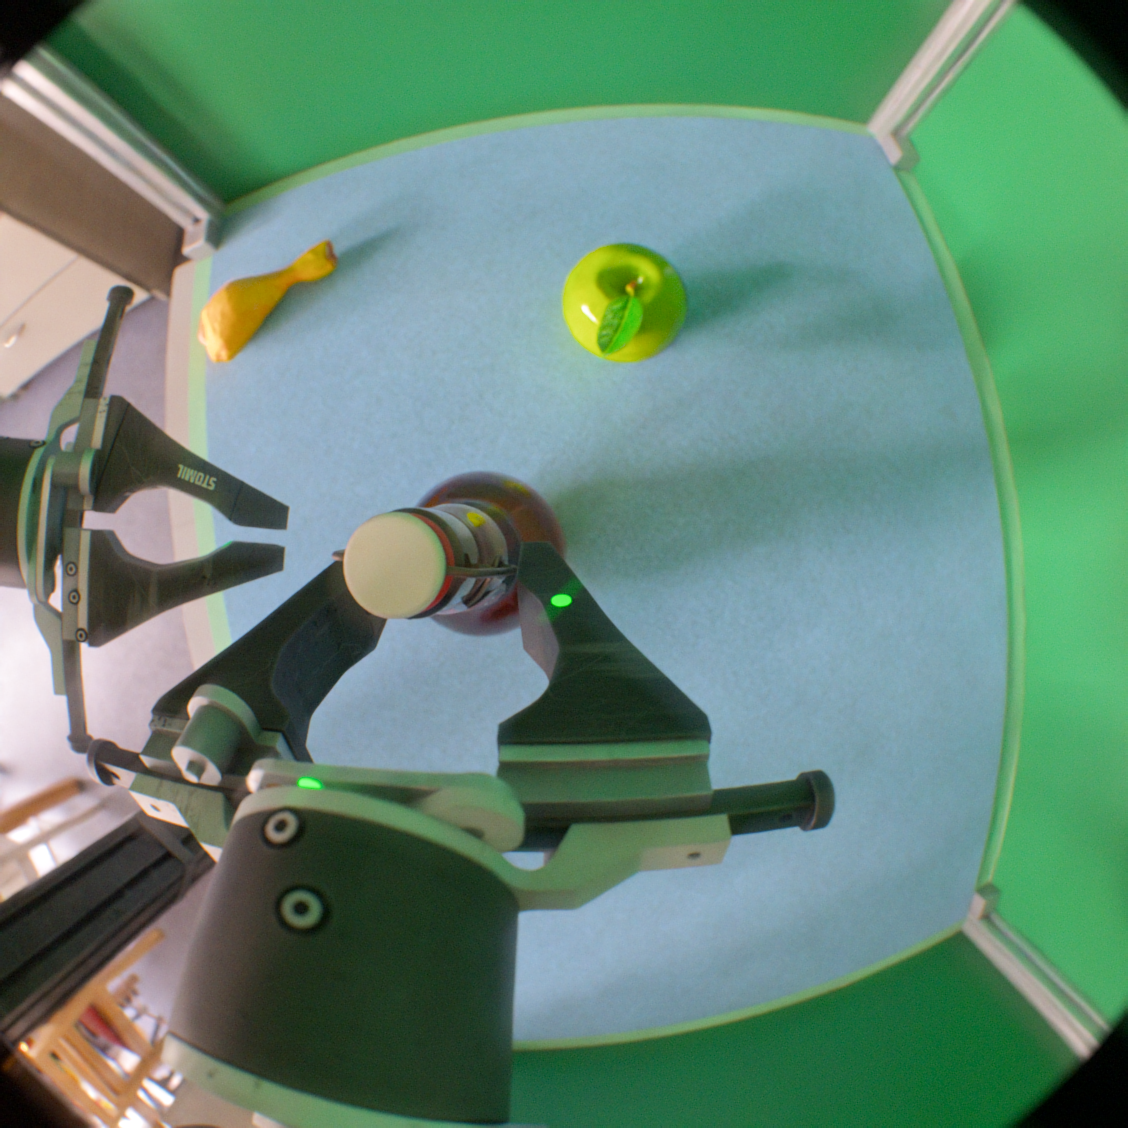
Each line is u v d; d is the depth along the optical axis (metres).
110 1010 0.733
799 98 0.324
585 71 0.305
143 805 0.095
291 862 0.063
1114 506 0.228
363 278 0.363
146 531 1.113
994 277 0.301
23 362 0.934
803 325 0.354
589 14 0.235
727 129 0.349
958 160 0.271
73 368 1.109
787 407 0.357
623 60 0.292
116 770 0.099
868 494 0.357
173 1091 0.774
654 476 0.362
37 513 0.123
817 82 0.295
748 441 0.359
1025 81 0.127
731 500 0.360
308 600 0.146
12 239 0.487
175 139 0.248
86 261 0.732
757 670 0.364
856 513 0.358
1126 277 0.147
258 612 0.373
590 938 0.375
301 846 0.065
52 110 0.112
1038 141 0.163
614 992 0.377
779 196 0.350
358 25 0.208
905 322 0.350
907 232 0.346
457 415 0.364
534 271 0.359
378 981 0.051
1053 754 0.304
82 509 0.140
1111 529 0.234
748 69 0.293
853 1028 0.306
